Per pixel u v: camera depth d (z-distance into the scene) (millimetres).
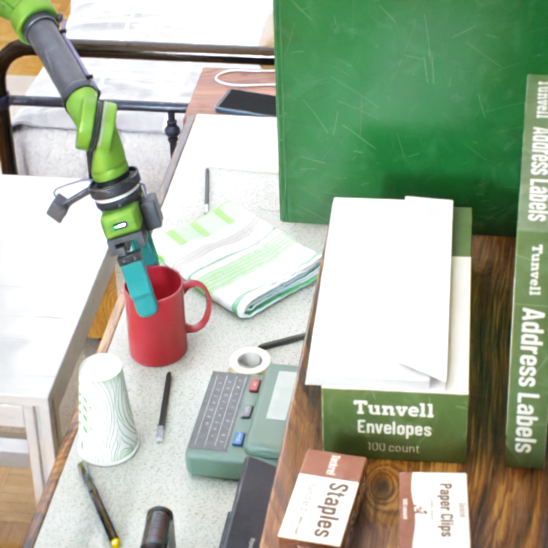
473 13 1320
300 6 1345
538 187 1114
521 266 1085
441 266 1262
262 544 1116
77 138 1979
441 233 1301
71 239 2530
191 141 2582
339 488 1114
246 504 1740
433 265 1261
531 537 1112
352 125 1393
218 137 2578
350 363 1168
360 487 1125
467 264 1279
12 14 2092
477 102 1360
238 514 1724
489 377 1259
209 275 2235
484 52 1336
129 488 1905
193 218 2392
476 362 1276
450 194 1410
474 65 1344
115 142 1996
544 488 1152
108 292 3342
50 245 2518
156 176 3070
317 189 1431
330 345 1187
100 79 3205
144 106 2940
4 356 2285
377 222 1322
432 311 1211
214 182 2474
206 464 1895
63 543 1833
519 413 1146
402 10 1330
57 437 2270
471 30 1328
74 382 3352
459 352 1185
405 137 1389
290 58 1371
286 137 1410
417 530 1077
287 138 1411
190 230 2333
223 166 2508
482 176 1395
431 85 1360
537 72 1337
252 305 2179
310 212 1445
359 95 1377
